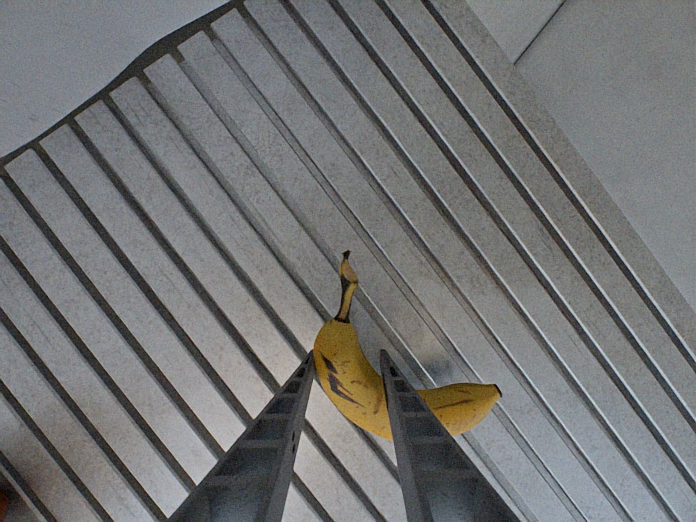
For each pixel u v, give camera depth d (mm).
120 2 175
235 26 210
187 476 209
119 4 175
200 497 75
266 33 213
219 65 209
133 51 201
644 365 224
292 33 213
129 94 205
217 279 206
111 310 209
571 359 220
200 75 208
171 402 203
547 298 220
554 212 222
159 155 205
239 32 210
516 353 218
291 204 222
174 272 204
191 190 206
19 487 196
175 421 202
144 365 203
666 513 235
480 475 82
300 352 217
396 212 227
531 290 220
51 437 197
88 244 201
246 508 79
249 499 78
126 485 200
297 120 212
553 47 837
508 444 216
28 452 196
